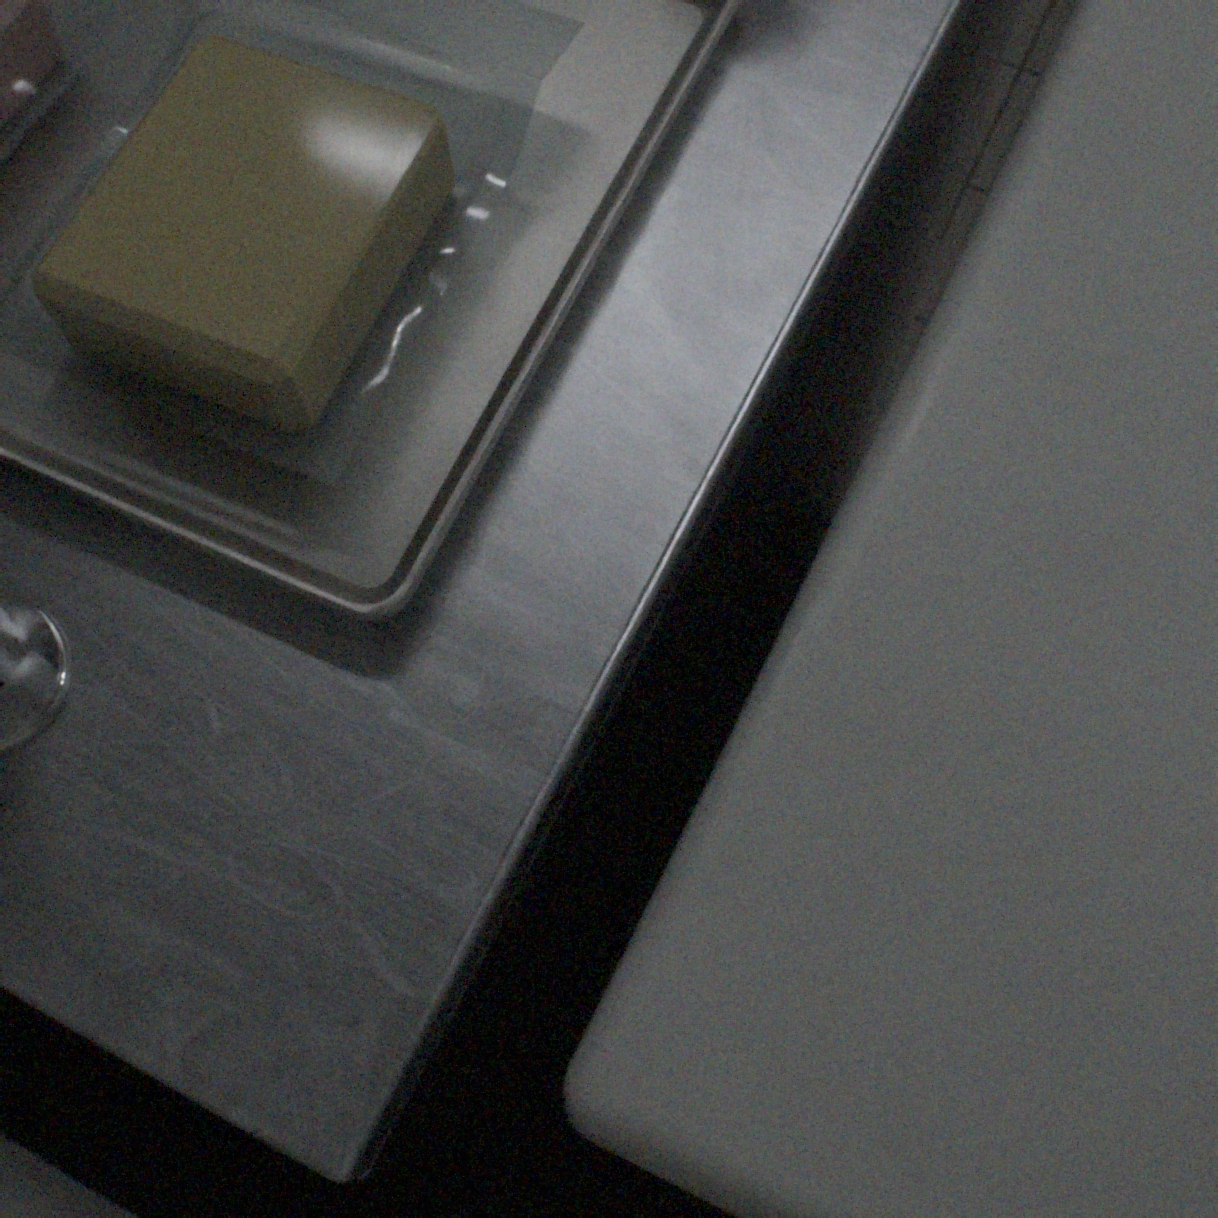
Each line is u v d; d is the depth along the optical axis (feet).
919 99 1.742
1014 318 1.555
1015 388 1.519
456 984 1.305
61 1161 1.468
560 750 1.370
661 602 1.490
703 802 1.368
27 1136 1.493
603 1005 1.296
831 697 1.385
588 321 1.562
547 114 1.669
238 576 1.448
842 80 1.693
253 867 1.328
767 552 2.513
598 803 1.742
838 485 3.784
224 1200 1.705
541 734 1.376
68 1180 1.408
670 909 1.312
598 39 1.714
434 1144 1.690
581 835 1.720
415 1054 1.268
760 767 1.359
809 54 1.711
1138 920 1.292
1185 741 1.359
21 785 1.363
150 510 1.442
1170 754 1.355
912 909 1.301
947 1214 1.195
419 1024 1.270
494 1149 3.861
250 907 1.313
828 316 1.815
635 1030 1.264
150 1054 1.261
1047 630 1.408
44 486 1.493
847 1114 1.230
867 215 1.744
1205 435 1.493
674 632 1.714
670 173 1.641
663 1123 1.233
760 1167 1.215
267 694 1.397
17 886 1.323
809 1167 1.213
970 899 1.304
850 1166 1.213
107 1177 1.508
